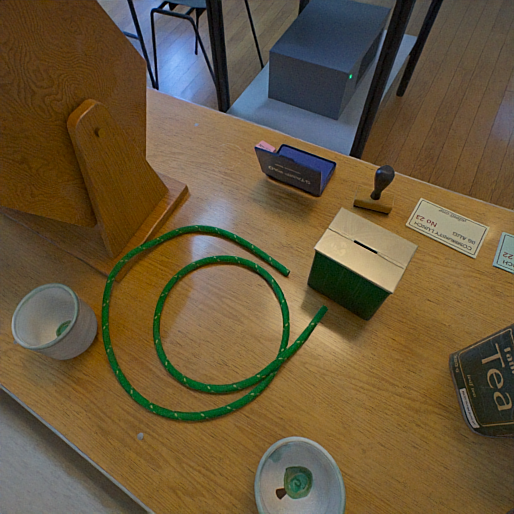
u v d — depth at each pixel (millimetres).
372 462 350
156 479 360
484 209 480
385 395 379
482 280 431
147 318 447
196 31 1374
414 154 1469
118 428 387
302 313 432
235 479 354
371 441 359
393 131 1543
